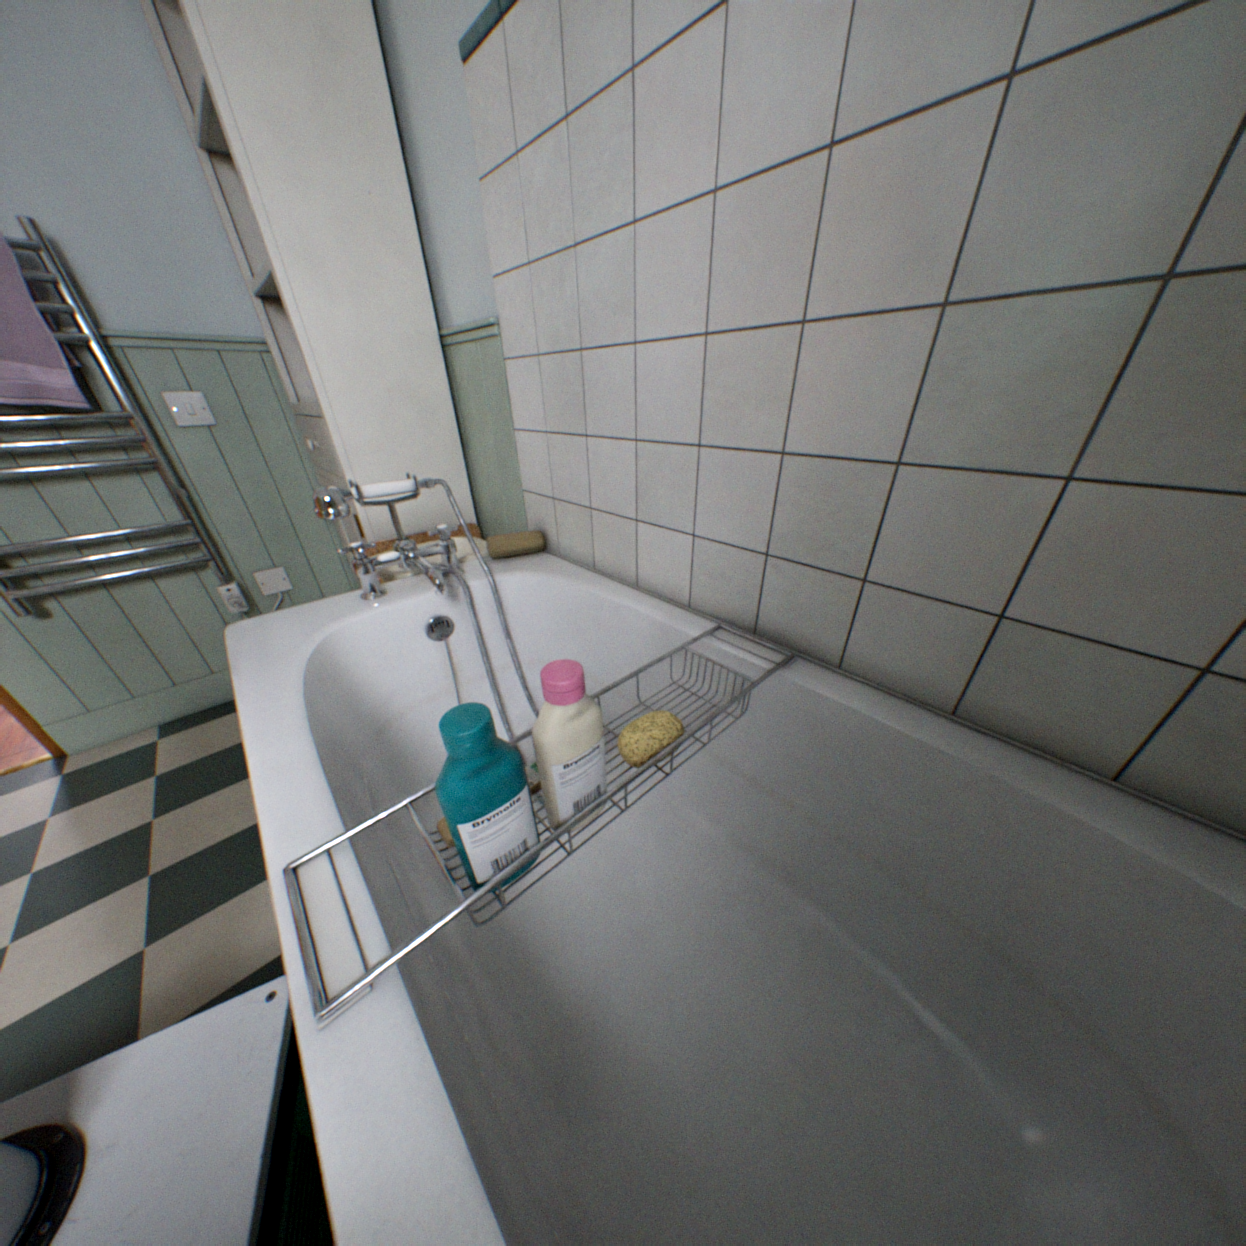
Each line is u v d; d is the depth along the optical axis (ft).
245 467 4.317
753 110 1.584
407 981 1.089
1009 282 1.277
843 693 1.992
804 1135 1.672
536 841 1.407
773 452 2.001
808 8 1.381
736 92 1.602
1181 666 1.302
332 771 1.844
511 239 2.760
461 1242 0.716
